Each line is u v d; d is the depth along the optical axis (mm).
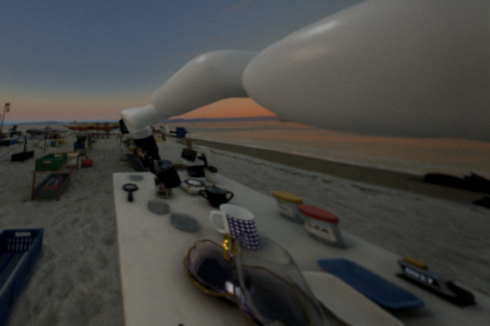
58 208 1556
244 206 604
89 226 1274
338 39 60
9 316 682
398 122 56
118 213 572
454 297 281
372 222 1264
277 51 80
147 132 464
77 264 931
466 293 272
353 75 58
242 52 165
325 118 72
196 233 462
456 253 962
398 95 52
